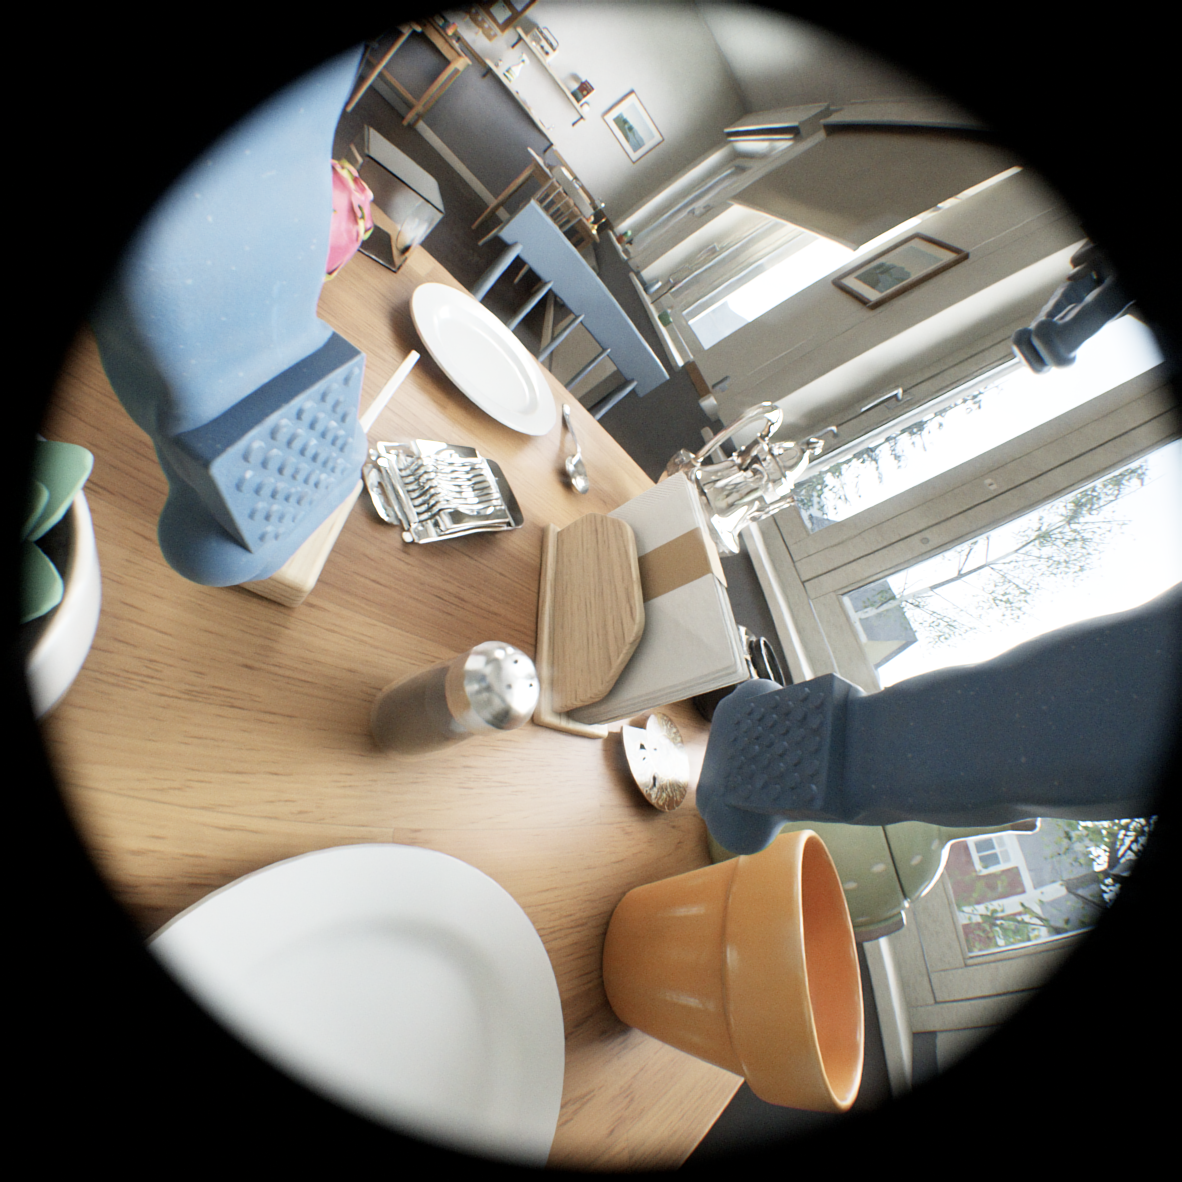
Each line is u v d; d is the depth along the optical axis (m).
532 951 0.148
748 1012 0.121
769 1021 0.115
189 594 0.115
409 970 0.114
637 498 0.311
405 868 0.127
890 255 0.945
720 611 0.216
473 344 0.357
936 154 0.957
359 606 0.175
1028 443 0.675
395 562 0.203
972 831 0.226
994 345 0.800
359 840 0.131
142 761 0.085
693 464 0.432
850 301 0.988
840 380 0.954
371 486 0.201
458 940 0.131
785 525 1.009
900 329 0.839
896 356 0.890
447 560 0.235
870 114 1.245
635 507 0.307
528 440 0.384
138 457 0.110
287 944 0.087
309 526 0.061
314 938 0.095
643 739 0.308
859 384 0.964
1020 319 0.762
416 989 0.112
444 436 0.279
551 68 2.303
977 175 0.803
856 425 0.989
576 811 0.233
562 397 0.512
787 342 1.082
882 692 0.059
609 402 0.758
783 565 0.961
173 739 0.095
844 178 1.239
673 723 0.361
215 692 0.112
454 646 0.214
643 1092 0.159
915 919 0.512
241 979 0.073
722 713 0.091
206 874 0.086
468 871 0.145
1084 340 0.169
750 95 2.421
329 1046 0.081
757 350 1.152
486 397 0.322
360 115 1.797
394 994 0.106
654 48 2.209
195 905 0.072
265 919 0.085
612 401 0.758
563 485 0.406
